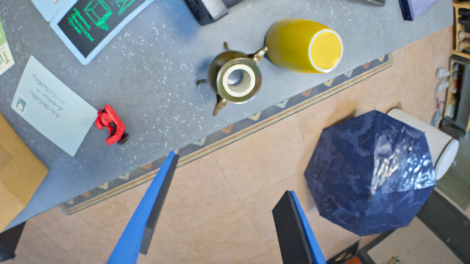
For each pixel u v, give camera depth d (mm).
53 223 1215
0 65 204
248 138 1334
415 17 347
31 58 225
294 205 69
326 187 1421
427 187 1038
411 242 2626
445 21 415
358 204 1227
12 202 204
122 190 1250
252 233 1801
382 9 350
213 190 1447
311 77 377
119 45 270
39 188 317
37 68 236
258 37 321
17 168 233
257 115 1274
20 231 937
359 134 1258
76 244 1364
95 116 300
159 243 1568
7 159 218
